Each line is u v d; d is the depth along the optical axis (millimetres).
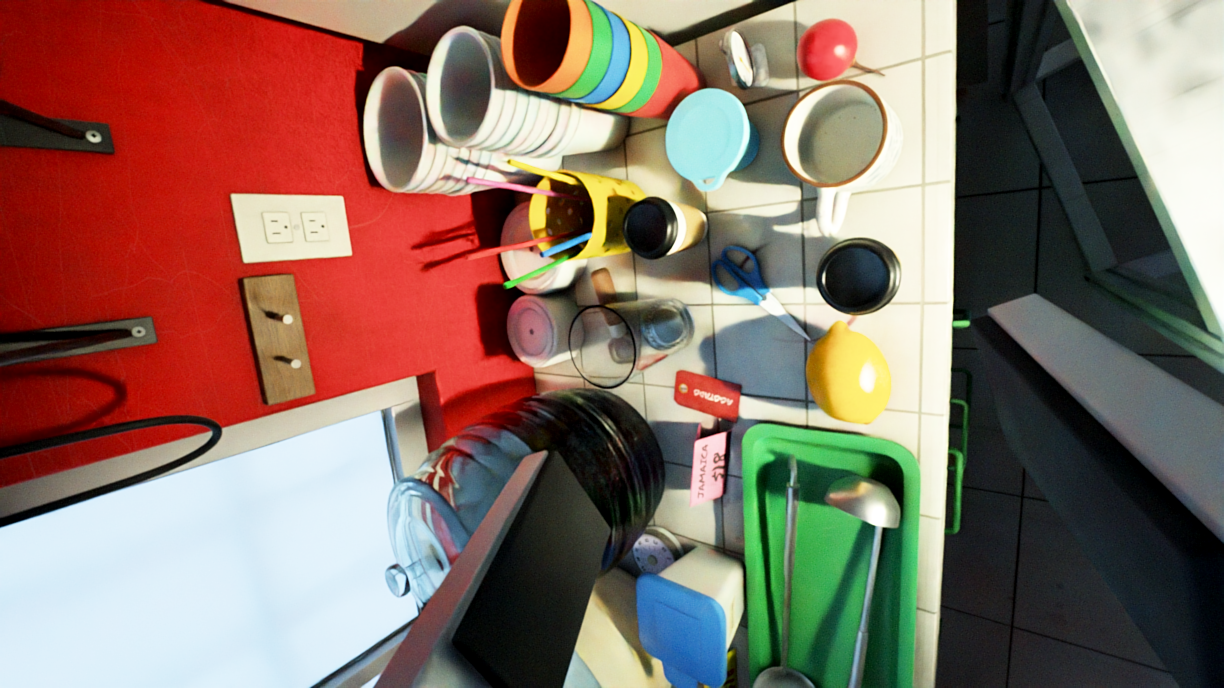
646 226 516
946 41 415
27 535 435
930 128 434
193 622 534
